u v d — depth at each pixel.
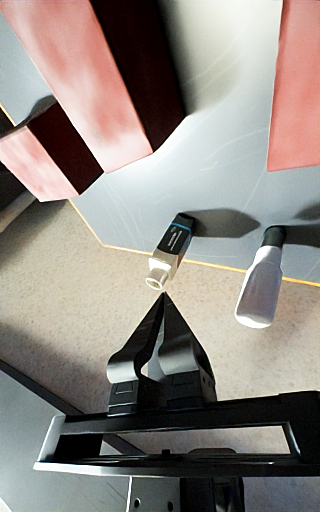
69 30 0.076
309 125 0.073
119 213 0.233
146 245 0.271
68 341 0.312
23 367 0.307
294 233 0.166
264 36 0.086
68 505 0.187
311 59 0.060
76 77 0.089
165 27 0.095
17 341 0.337
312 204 0.140
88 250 0.424
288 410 0.066
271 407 0.068
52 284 0.393
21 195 0.445
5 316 0.377
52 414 0.236
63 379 0.280
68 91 0.096
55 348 0.311
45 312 0.357
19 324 0.357
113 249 0.406
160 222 0.219
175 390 0.085
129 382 0.098
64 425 0.101
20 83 0.145
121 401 0.093
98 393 0.258
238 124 0.116
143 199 0.198
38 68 0.092
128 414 0.089
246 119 0.113
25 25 0.080
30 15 0.077
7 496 0.203
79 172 0.156
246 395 0.218
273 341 0.241
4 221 0.424
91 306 0.339
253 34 0.087
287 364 0.225
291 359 0.227
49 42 0.082
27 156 0.144
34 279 0.415
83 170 0.159
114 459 0.092
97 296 0.348
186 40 0.096
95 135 0.111
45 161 0.141
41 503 0.193
